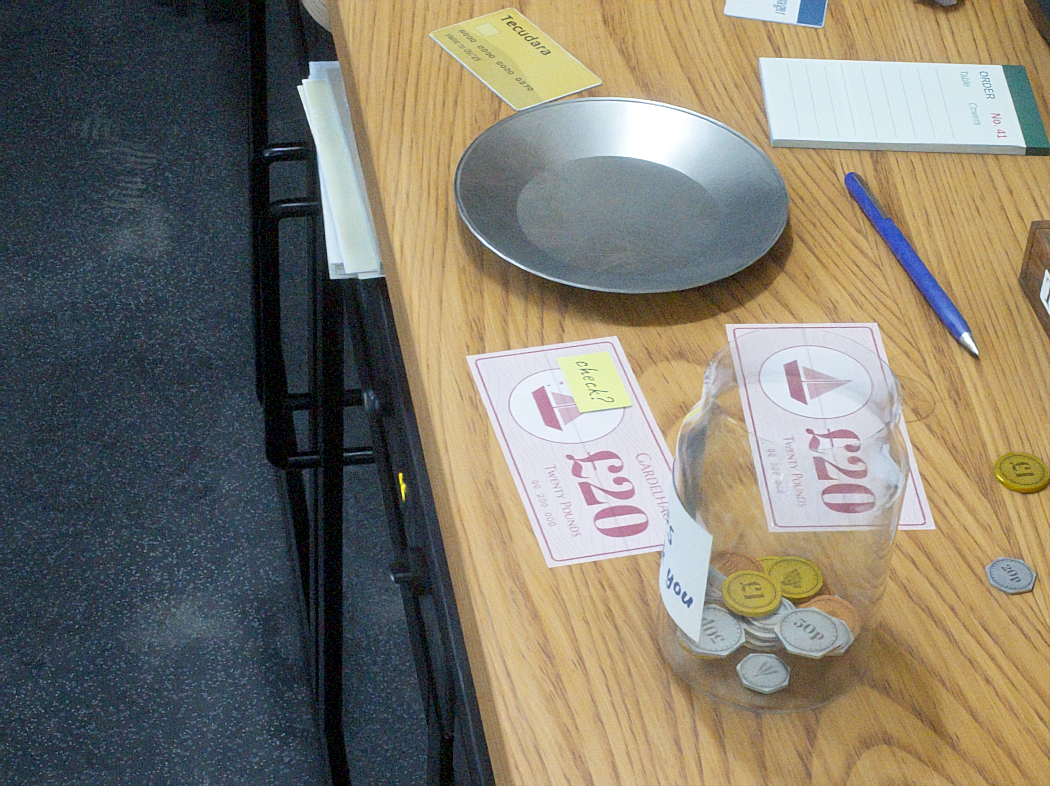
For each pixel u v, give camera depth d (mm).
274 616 2371
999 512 1040
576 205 1190
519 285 1144
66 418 2577
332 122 1533
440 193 1197
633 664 962
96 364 2647
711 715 943
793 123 1250
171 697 2284
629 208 1190
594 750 927
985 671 968
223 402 2609
